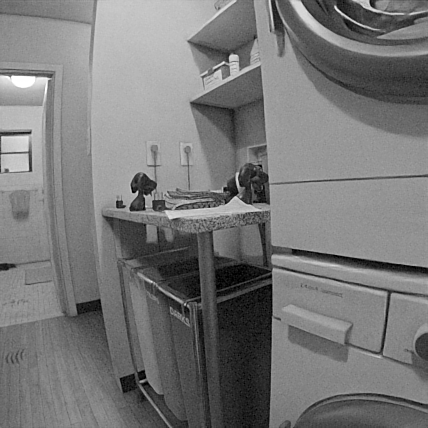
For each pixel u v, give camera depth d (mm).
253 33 1274
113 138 1129
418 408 269
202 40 1332
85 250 2105
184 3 1310
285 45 412
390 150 301
